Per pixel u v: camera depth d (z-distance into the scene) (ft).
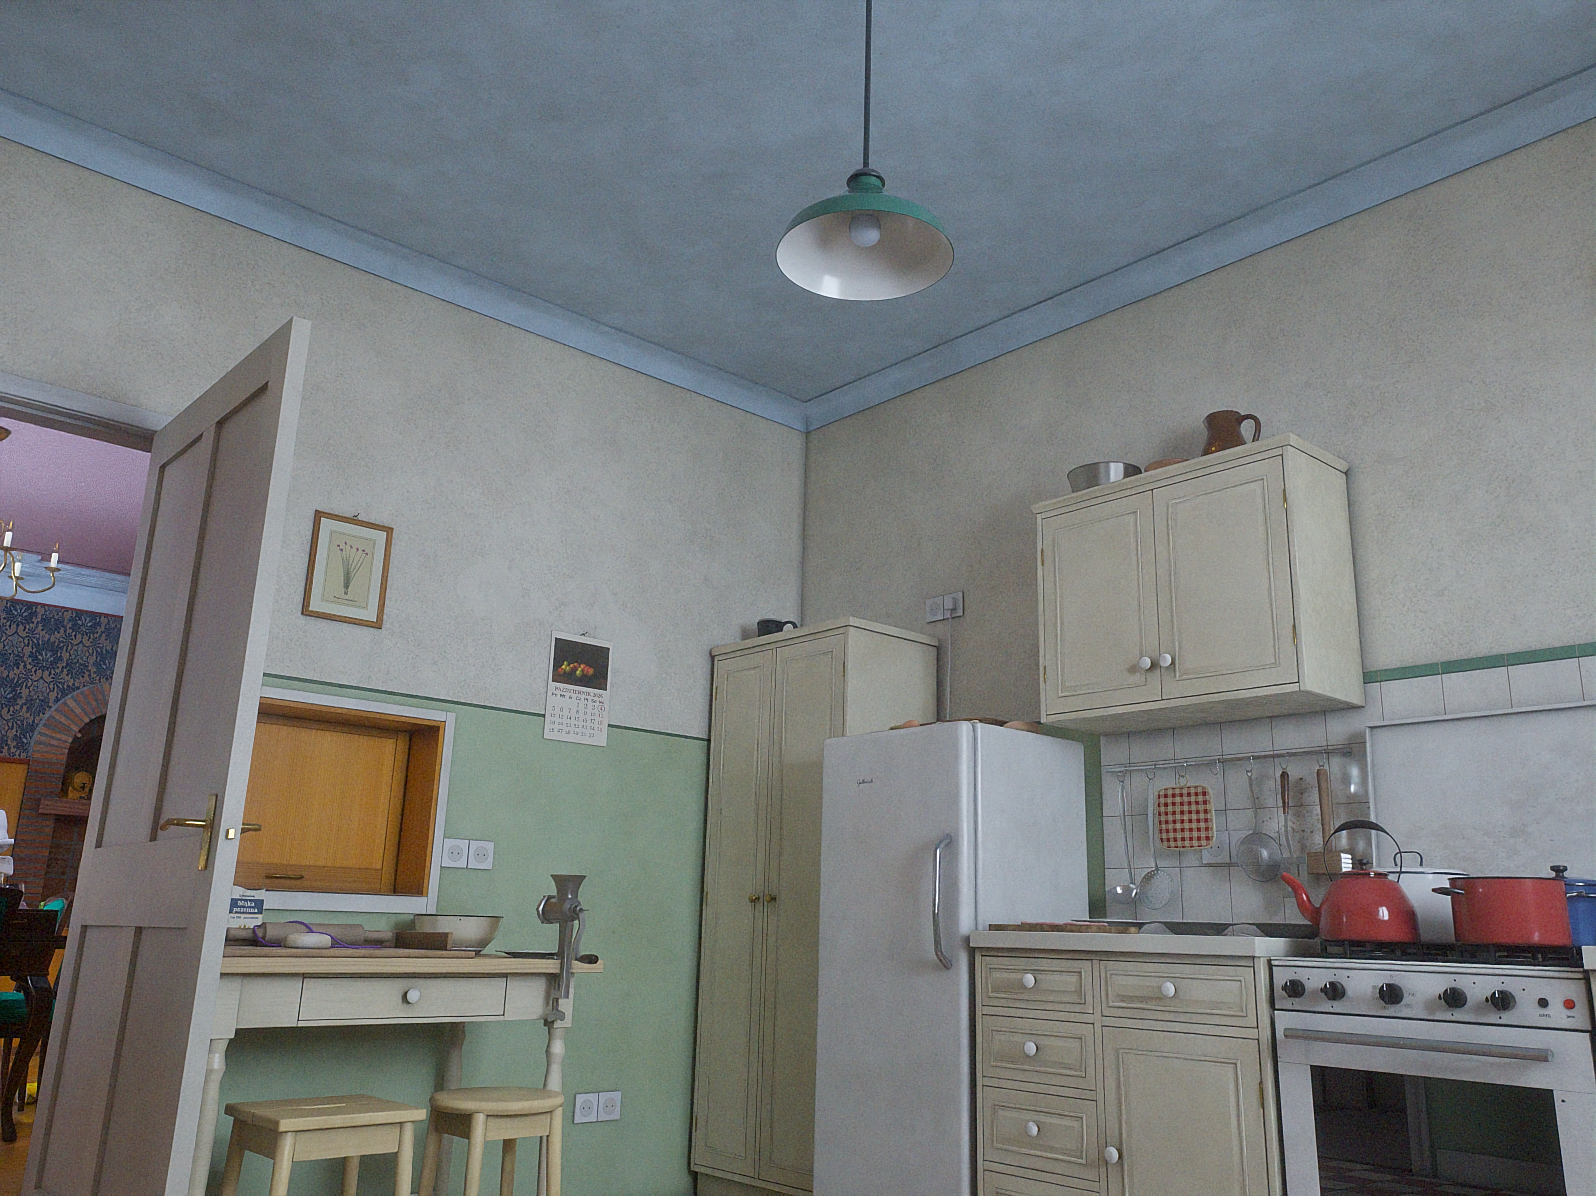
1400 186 11.492
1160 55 10.192
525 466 14.188
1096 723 12.010
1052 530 12.423
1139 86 10.560
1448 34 9.904
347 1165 9.766
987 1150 10.454
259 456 9.235
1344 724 10.924
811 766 13.692
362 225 12.975
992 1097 10.515
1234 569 10.860
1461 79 10.403
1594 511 9.835
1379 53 10.122
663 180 12.041
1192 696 10.938
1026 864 11.751
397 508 13.085
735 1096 13.586
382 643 12.726
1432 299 11.102
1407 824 10.217
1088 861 12.587
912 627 15.013
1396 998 8.308
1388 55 10.143
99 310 11.524
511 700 13.565
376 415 13.112
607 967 13.776
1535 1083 7.686
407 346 13.484
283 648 12.071
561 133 11.384
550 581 14.142
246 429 9.747
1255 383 12.229
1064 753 12.421
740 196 12.263
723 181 12.028
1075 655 11.919
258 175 12.175
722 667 15.212
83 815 28.478
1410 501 10.897
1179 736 12.076
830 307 14.361
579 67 10.515
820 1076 11.986
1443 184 11.234
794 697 14.116
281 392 9.141
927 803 11.642
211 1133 9.071
